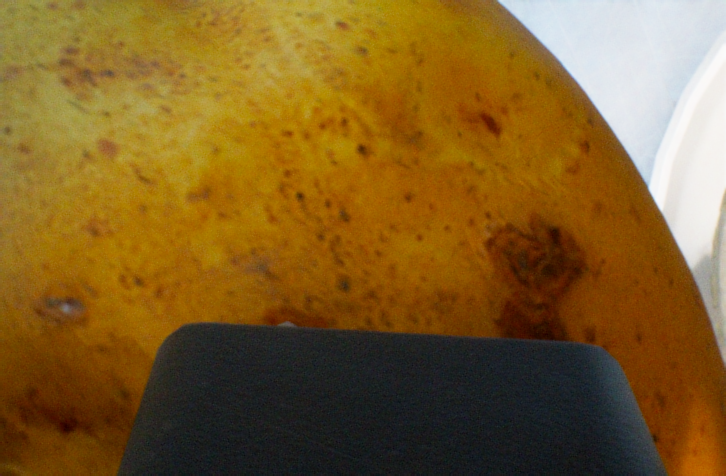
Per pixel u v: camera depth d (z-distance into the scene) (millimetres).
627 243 190
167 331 169
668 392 189
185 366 119
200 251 170
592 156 191
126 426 171
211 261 170
